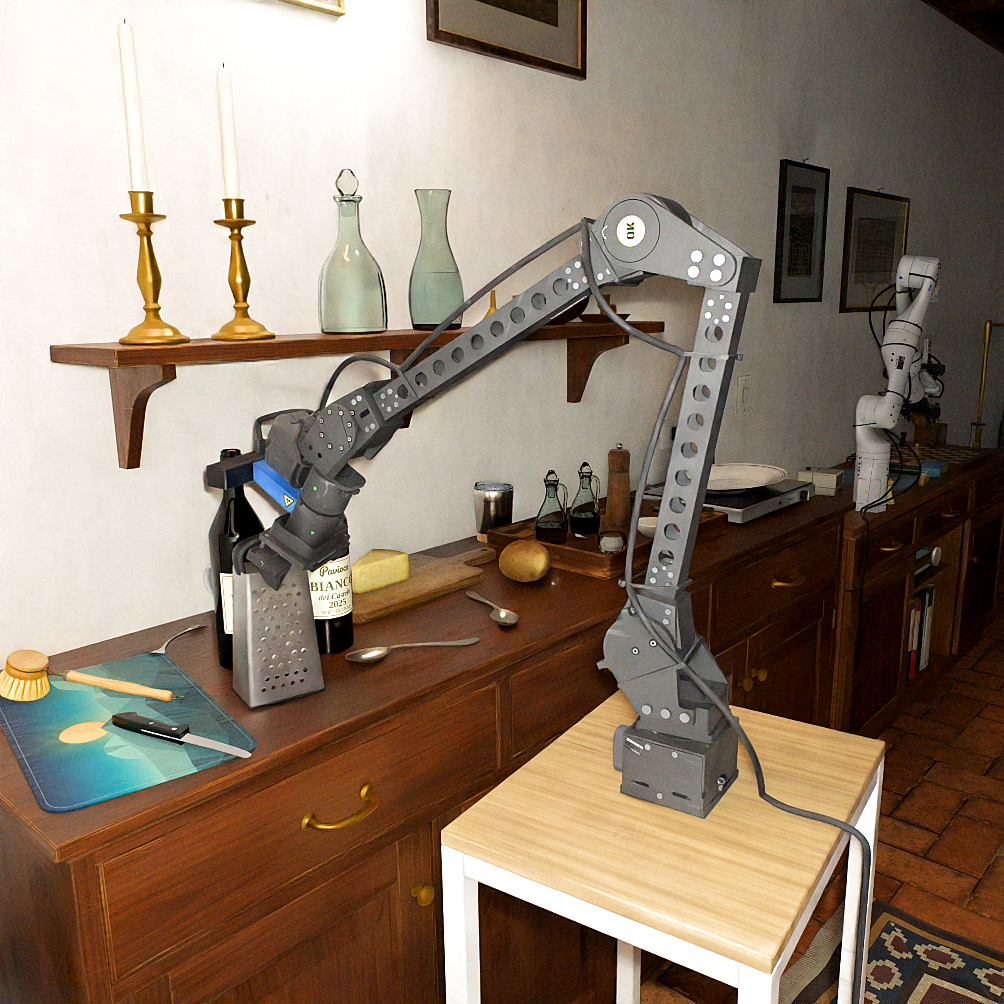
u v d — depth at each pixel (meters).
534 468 2.064
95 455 1.321
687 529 0.857
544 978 1.519
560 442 2.121
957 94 3.760
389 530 1.764
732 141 2.503
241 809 1.017
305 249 1.536
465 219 1.800
